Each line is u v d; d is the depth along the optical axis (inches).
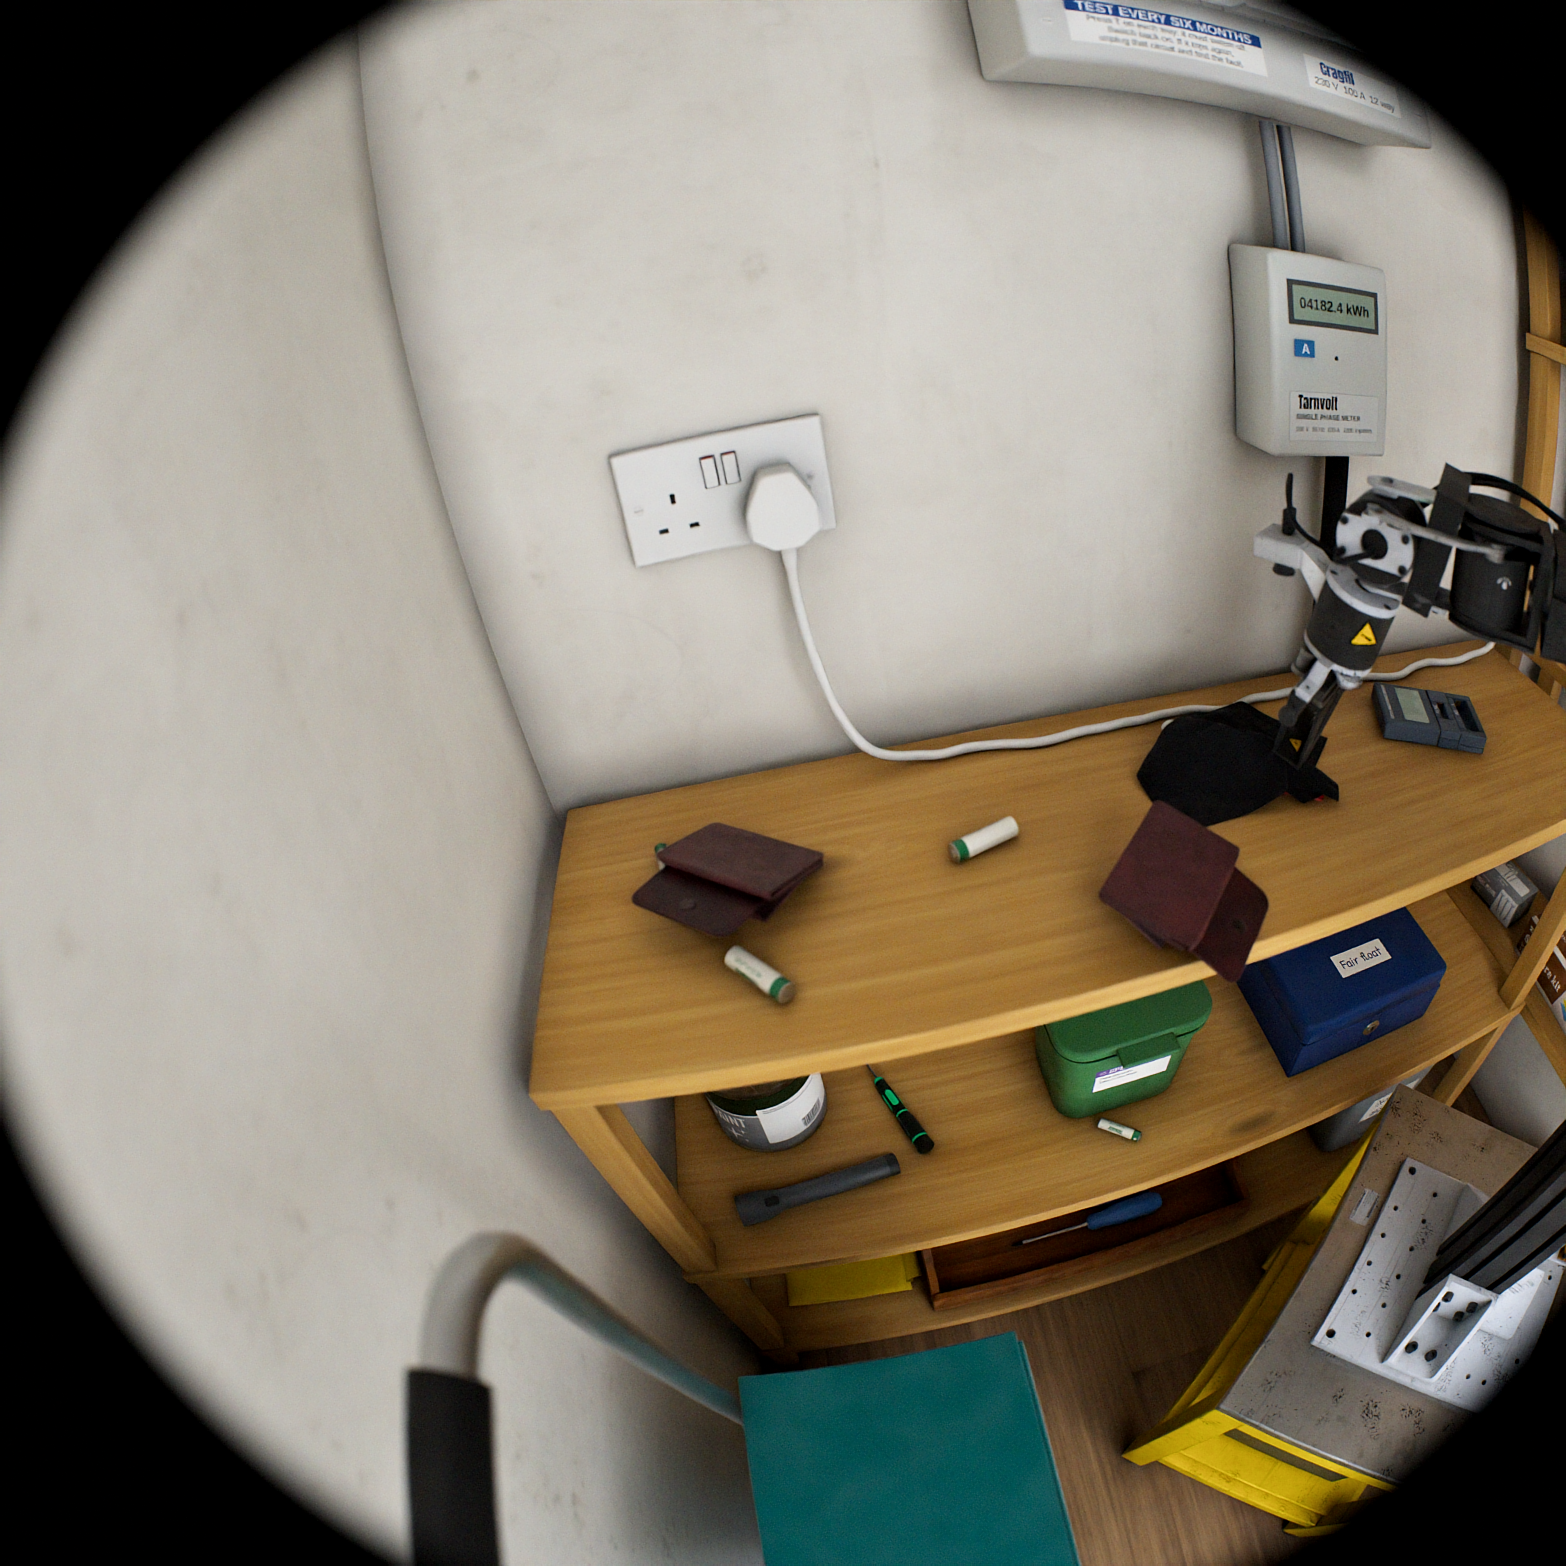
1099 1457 28.06
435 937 16.47
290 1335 7.24
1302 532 18.13
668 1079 17.80
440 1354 6.24
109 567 7.17
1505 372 20.97
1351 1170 26.21
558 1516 11.21
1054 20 11.77
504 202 16.00
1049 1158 27.56
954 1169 27.89
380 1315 9.63
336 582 14.19
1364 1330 16.81
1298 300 17.66
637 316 18.72
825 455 21.57
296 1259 8.25
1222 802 22.35
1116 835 22.09
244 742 10.53
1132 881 18.35
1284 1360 17.31
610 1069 18.11
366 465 15.73
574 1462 13.27
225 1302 6.31
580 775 26.73
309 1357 7.37
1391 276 18.97
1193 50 12.04
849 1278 35.65
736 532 22.44
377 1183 11.28
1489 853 18.54
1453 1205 19.03
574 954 21.27
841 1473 13.78
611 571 22.89
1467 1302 14.70
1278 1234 35.98
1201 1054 29.79
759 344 19.70
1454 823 19.81
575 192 16.26
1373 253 18.49
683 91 14.93
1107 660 26.94
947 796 24.49
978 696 27.11
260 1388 6.00
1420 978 26.16
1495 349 20.39
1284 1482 20.30
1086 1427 29.71
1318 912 18.52
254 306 10.26
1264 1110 27.01
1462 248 17.89
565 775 26.64
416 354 18.02
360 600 15.25
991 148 16.80
